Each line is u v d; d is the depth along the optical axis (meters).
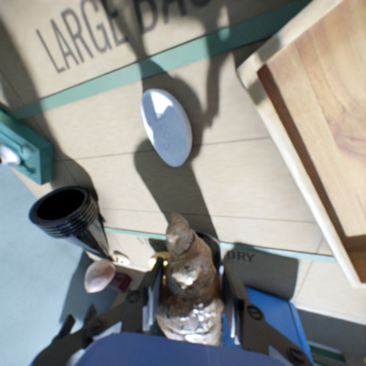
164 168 0.233
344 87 0.119
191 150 0.202
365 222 0.175
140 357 0.058
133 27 0.147
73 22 0.160
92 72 0.184
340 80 0.118
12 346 0.424
